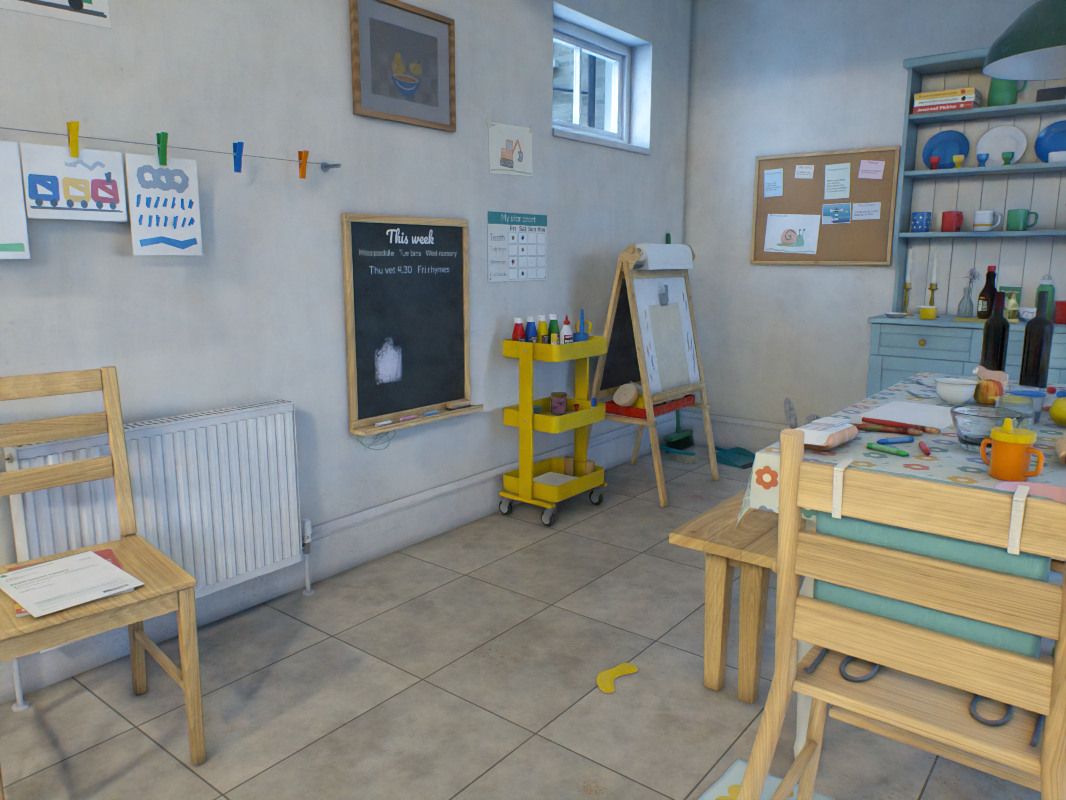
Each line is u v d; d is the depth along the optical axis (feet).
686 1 14.616
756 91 14.282
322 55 8.552
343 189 8.970
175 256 7.515
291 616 8.320
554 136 11.936
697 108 15.029
